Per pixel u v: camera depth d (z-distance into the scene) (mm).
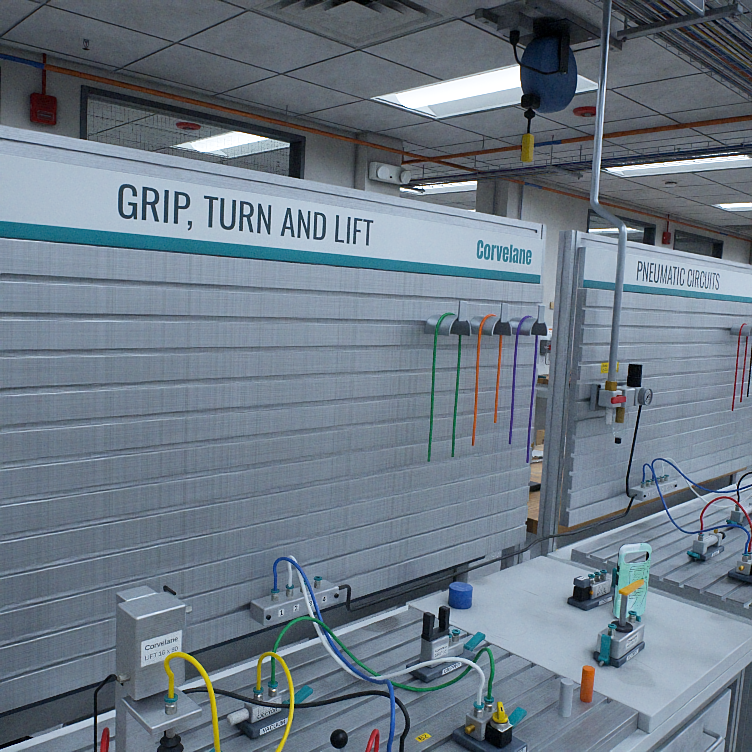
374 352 1414
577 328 1948
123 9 3008
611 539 2027
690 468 2514
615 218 1947
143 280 1074
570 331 1949
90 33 3317
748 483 2785
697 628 1473
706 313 2496
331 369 1343
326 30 3185
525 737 1072
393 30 3147
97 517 1062
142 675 818
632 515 2601
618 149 5199
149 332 1089
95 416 1045
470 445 1650
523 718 1122
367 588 1469
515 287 1706
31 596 1007
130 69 3853
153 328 1093
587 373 1970
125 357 1067
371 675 1235
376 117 4654
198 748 1007
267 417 1255
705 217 8568
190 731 1054
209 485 1189
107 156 1053
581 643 1386
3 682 992
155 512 1137
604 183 6645
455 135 5045
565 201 7030
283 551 1309
